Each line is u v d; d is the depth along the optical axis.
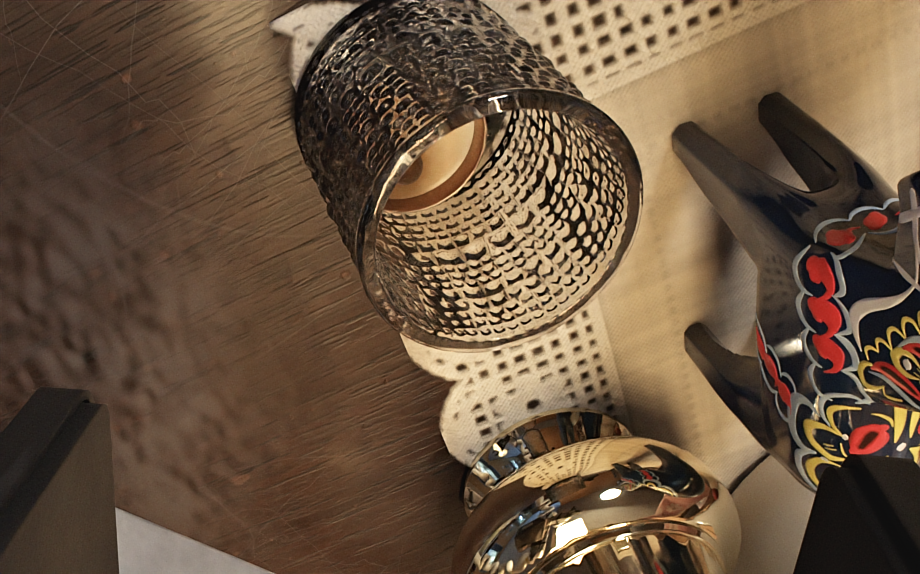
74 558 0.105
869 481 0.086
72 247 0.308
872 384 0.233
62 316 0.322
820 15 0.268
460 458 0.363
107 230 0.305
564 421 0.348
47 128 0.285
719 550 0.308
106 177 0.294
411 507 0.378
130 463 0.360
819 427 0.258
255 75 0.278
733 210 0.266
